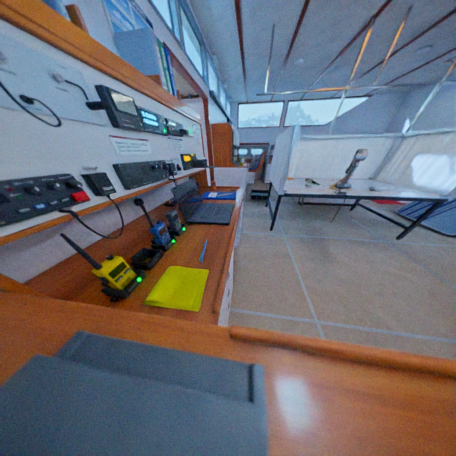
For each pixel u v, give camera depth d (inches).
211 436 4.07
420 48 69.84
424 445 4.86
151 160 25.17
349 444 4.89
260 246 61.89
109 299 14.56
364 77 97.37
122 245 23.12
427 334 31.67
